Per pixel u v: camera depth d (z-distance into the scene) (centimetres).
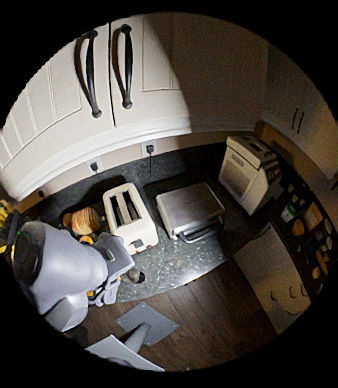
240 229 60.2
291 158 71.9
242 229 60.0
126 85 11.3
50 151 13.1
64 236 9.7
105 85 11.4
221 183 81.3
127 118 17.6
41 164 13.0
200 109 21.5
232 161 65.0
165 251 54.0
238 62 12.6
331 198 29.5
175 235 54.7
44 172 15.6
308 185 57.4
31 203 40.5
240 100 22.2
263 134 95.6
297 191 72.2
